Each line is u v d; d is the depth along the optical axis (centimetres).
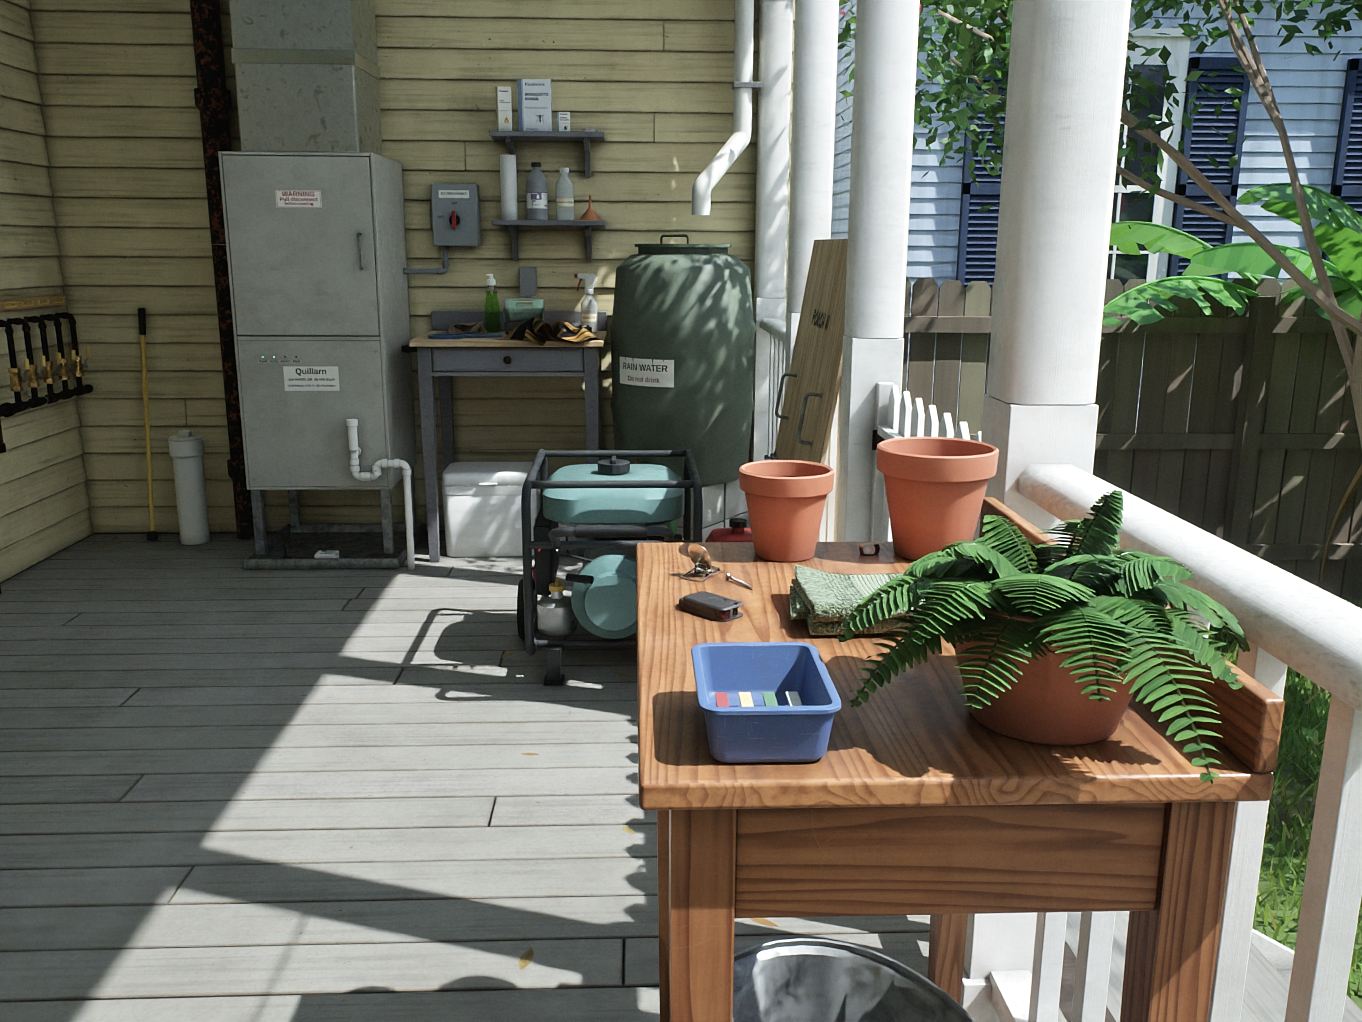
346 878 221.9
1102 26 141.1
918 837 89.0
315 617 376.8
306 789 258.0
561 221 444.0
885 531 264.2
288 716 297.8
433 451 432.2
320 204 406.1
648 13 446.7
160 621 372.1
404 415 456.2
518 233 464.6
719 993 90.8
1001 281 155.0
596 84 452.7
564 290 470.6
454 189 451.0
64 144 449.5
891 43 246.2
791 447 332.3
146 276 461.8
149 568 433.3
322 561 431.8
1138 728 93.6
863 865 89.4
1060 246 147.0
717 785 83.9
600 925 207.0
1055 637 81.9
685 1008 91.0
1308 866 92.7
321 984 190.2
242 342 416.3
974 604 85.0
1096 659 80.5
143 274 461.7
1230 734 88.8
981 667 83.7
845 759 87.6
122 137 450.1
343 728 290.6
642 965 195.6
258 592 403.5
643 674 104.8
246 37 398.3
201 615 378.3
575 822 243.9
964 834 89.1
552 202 462.4
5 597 396.5
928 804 85.0
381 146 444.3
